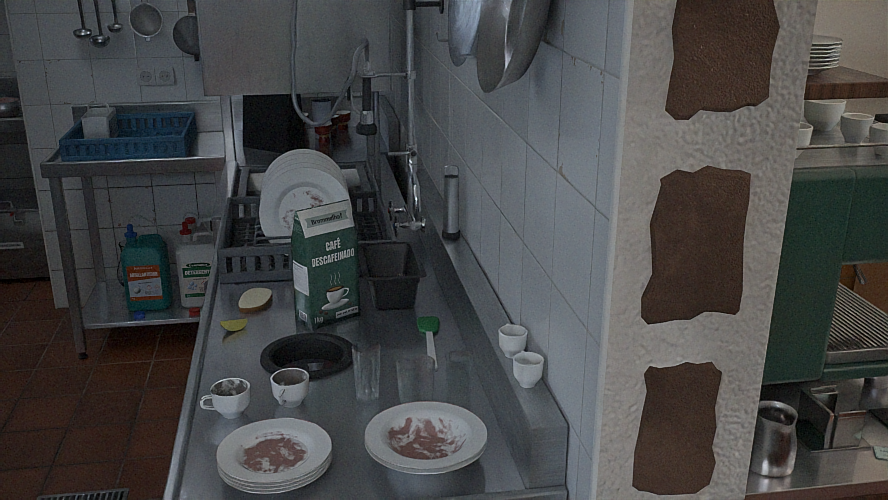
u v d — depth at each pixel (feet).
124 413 11.469
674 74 3.884
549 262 5.250
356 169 11.892
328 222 7.063
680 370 4.431
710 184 4.086
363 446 5.614
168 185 14.115
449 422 5.629
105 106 13.381
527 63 4.804
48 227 14.040
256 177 11.904
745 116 4.028
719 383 4.494
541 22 4.651
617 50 3.959
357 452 5.551
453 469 5.147
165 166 12.027
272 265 8.433
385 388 6.303
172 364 12.722
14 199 15.559
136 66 13.405
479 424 5.536
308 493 5.156
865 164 5.470
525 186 5.709
